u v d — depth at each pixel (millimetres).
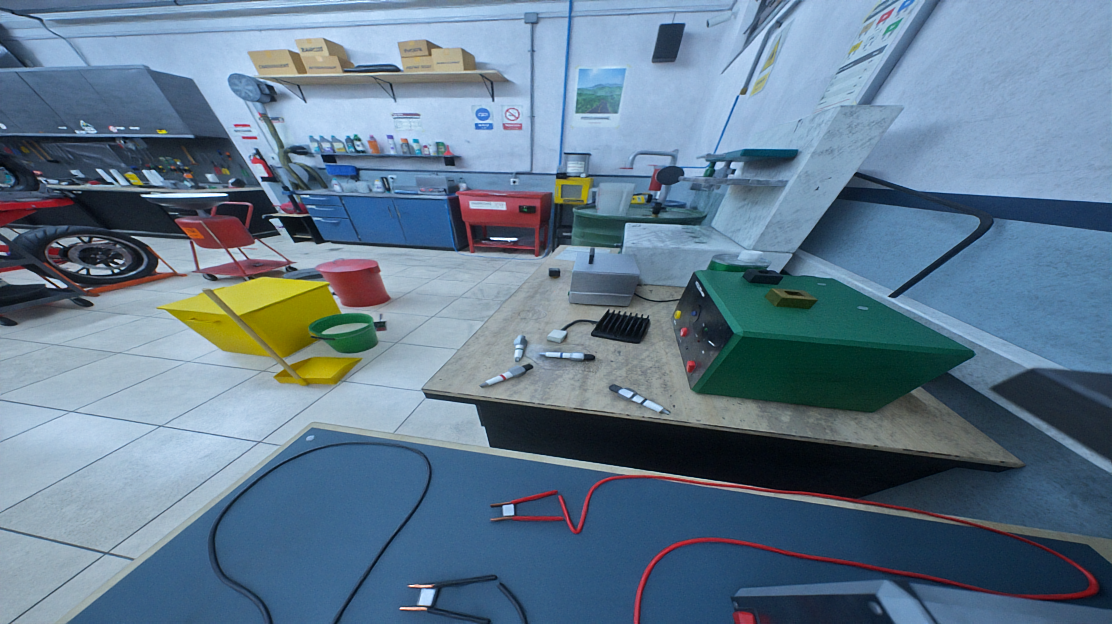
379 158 3544
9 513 877
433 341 1802
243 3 2654
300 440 321
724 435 367
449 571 219
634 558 229
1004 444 335
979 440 342
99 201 3774
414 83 2951
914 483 411
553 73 2732
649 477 289
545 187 3490
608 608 202
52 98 3269
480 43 2660
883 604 115
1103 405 79
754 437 359
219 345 1603
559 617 198
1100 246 301
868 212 593
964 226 423
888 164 573
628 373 441
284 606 200
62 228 2136
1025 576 224
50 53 3265
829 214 702
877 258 549
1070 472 288
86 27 3030
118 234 2367
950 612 110
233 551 227
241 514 252
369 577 215
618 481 286
